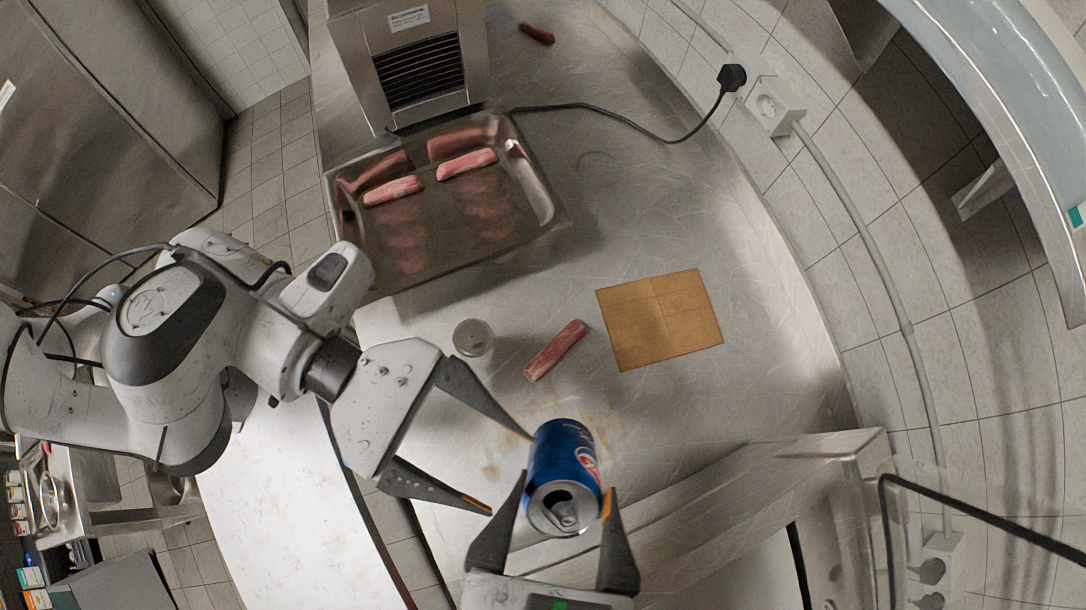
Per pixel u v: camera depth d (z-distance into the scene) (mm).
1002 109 53
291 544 674
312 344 268
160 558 1315
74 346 308
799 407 567
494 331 595
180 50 1157
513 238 554
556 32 740
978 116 73
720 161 630
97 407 219
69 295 204
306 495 695
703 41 513
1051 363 129
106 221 1174
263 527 680
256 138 1776
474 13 464
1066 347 102
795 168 485
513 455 561
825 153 410
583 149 661
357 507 693
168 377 195
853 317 482
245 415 717
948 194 235
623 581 240
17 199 599
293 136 1760
